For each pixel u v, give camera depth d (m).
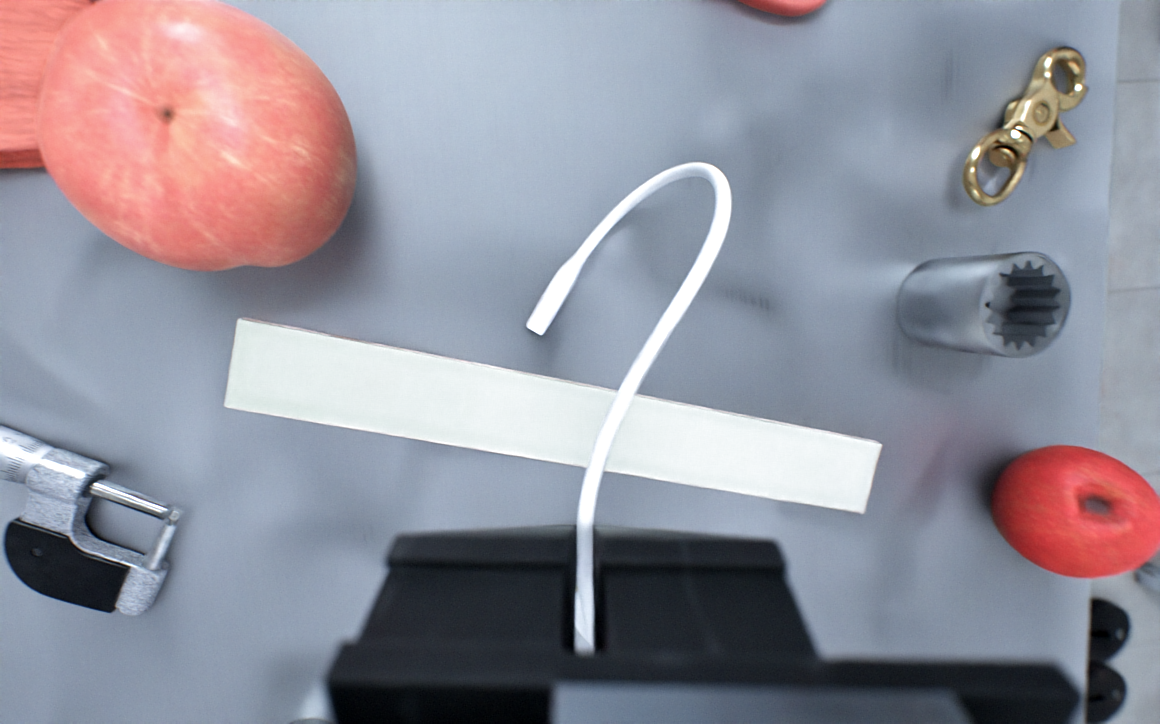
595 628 0.117
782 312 0.259
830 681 0.057
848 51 0.249
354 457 0.236
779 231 0.254
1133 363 1.277
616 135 0.237
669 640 0.065
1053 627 0.309
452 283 0.233
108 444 0.220
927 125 0.259
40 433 0.215
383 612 0.069
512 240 0.235
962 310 0.231
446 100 0.224
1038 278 0.235
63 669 0.228
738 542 0.078
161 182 0.148
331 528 0.238
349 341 0.225
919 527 0.286
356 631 0.245
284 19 0.211
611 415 0.154
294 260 0.189
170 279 0.216
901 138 0.258
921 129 0.259
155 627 0.231
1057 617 0.309
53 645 0.226
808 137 0.251
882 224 0.262
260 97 0.151
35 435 0.215
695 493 0.264
